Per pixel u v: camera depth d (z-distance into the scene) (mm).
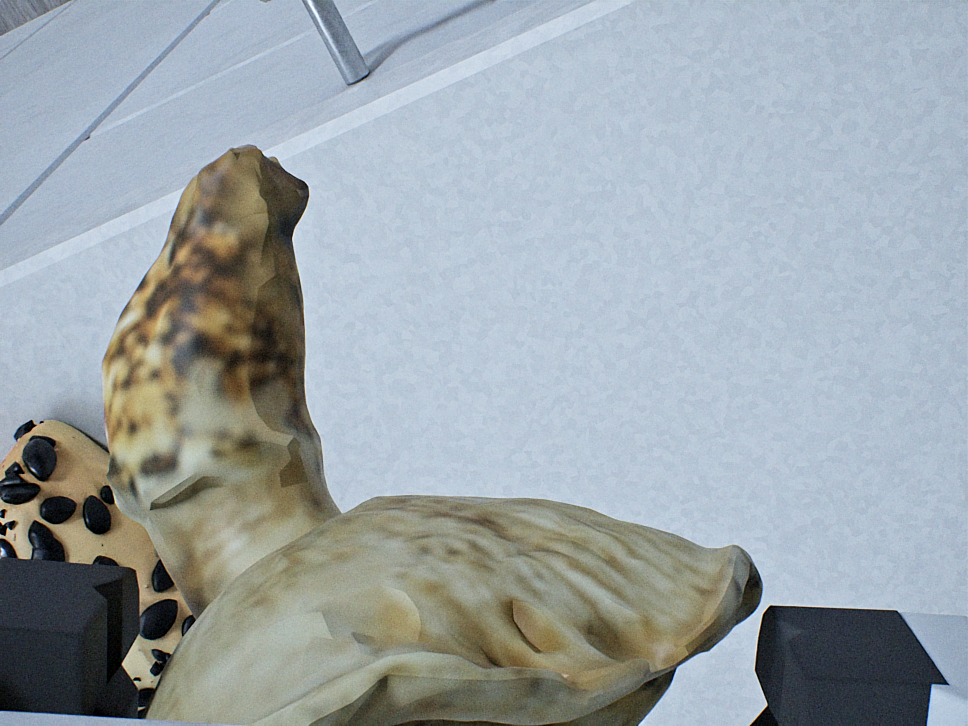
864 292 382
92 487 407
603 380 399
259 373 127
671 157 372
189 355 125
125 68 725
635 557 116
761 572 419
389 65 463
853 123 364
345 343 403
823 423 398
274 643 104
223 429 125
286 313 129
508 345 398
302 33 582
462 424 409
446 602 106
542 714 102
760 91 363
